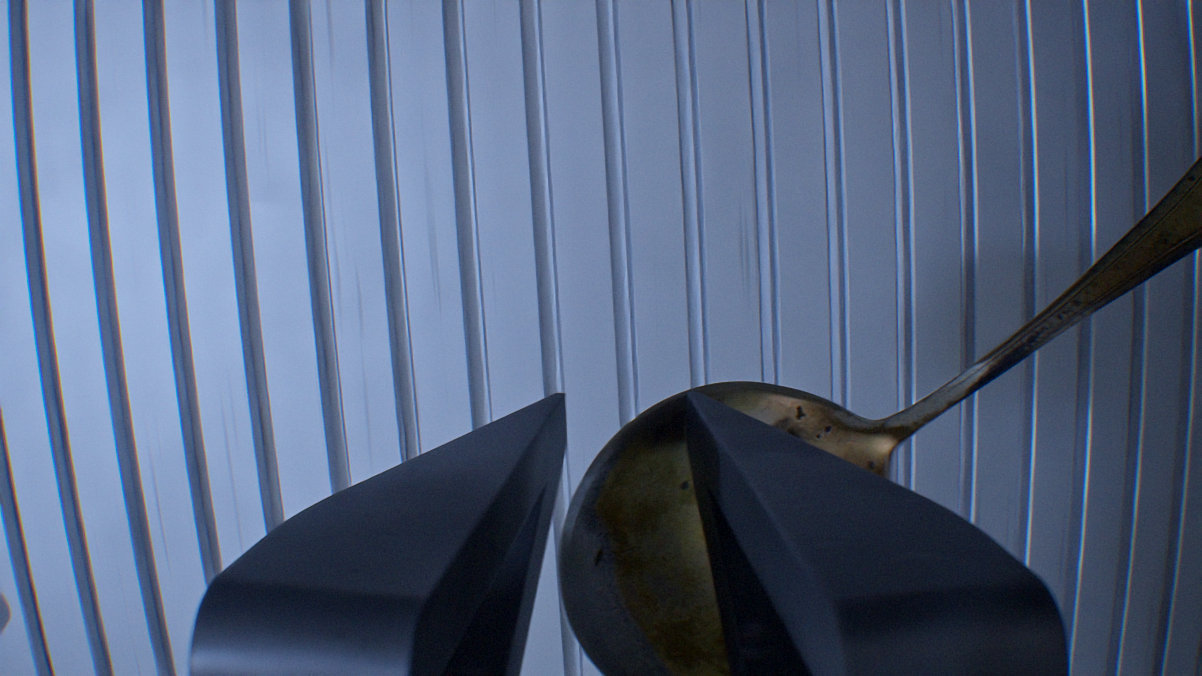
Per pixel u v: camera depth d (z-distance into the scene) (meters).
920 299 0.476
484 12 0.436
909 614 0.070
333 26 0.431
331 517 0.089
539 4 0.439
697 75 0.449
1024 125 0.476
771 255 0.473
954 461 0.491
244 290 0.455
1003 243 0.475
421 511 0.092
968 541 0.081
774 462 0.107
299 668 0.070
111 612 0.465
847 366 0.479
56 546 0.457
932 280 0.475
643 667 0.128
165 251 0.443
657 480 0.146
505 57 0.440
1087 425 0.497
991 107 0.463
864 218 0.467
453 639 0.082
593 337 0.464
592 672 0.492
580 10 0.440
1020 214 0.473
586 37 0.442
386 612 0.072
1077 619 0.514
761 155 0.470
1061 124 0.468
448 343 0.459
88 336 0.443
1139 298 0.493
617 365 0.468
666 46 0.446
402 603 0.073
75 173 0.430
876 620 0.070
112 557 0.461
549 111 0.446
